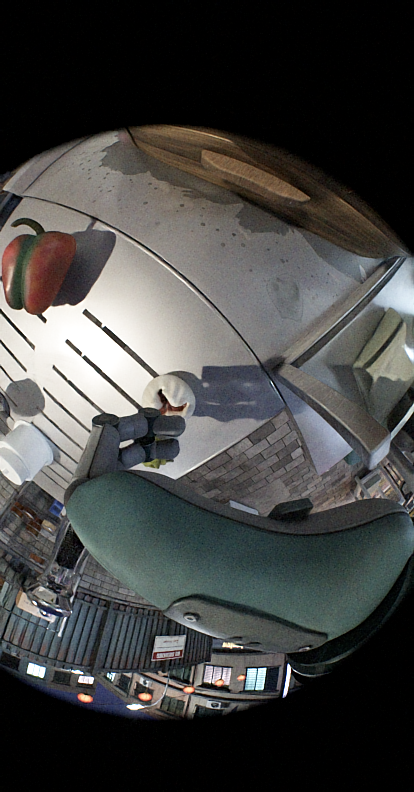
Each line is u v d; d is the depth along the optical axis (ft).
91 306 0.478
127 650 2.404
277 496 4.913
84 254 0.372
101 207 0.257
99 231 0.322
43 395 0.689
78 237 0.329
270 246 0.295
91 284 0.436
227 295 0.420
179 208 0.265
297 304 0.382
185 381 0.585
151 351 0.546
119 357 0.568
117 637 2.755
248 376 0.543
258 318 0.439
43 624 1.751
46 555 3.449
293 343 0.454
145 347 0.541
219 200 0.224
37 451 0.787
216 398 0.601
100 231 0.322
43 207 0.198
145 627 3.622
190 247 0.350
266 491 4.813
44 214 0.227
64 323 0.513
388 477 2.688
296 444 3.799
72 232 0.312
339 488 4.532
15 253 0.188
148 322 0.497
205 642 3.834
